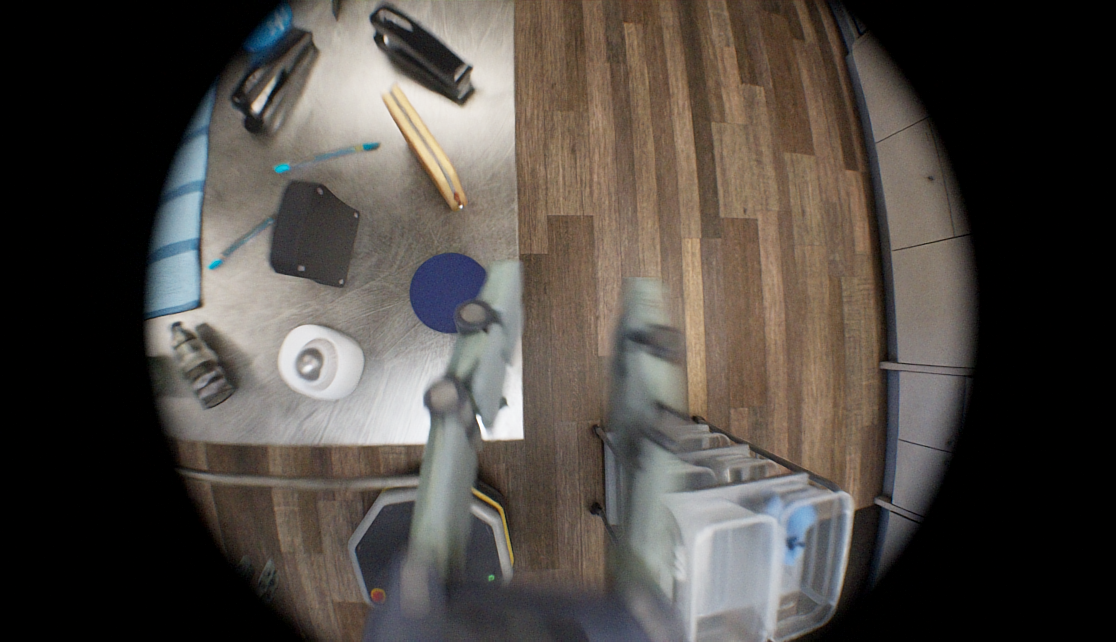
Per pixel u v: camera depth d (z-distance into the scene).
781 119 1.542
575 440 1.359
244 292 0.417
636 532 0.101
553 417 1.352
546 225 1.382
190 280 0.402
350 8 0.448
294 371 0.409
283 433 0.415
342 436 0.425
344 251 0.414
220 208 0.416
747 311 1.472
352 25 0.447
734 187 1.491
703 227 1.463
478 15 0.471
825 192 1.553
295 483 0.438
